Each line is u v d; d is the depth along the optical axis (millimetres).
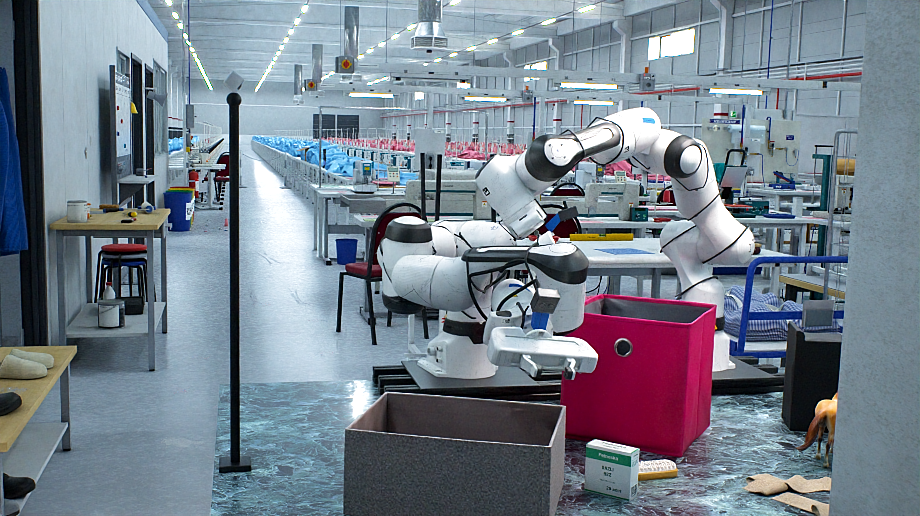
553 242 2067
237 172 1806
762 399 2479
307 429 2132
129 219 5593
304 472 1861
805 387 2193
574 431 2101
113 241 7610
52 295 5534
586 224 7420
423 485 1622
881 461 1247
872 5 1262
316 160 19204
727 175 7883
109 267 6818
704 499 1772
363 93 10785
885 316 1239
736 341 3648
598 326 2045
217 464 1894
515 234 2134
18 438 3944
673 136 2341
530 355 1741
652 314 2272
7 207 3847
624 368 2034
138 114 11007
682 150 2304
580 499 1757
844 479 1323
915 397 1185
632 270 7939
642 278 8298
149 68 11970
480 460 1595
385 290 2150
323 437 2079
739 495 1797
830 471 1942
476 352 2432
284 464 1903
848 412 1314
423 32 26058
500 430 1846
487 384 2376
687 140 2314
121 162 7907
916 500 1183
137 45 10578
